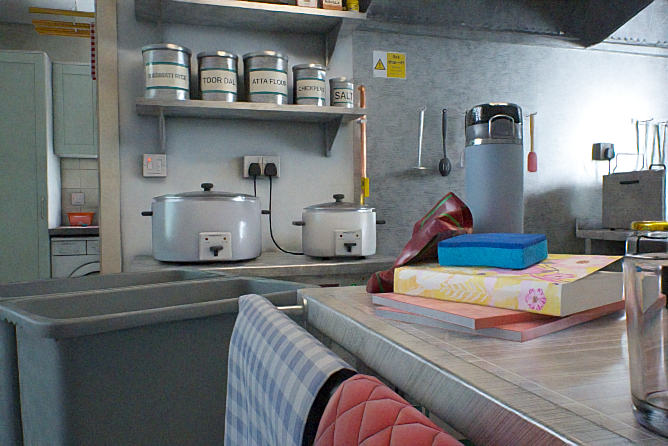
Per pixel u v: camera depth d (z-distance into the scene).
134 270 1.705
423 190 2.637
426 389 0.443
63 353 0.810
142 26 2.260
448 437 0.285
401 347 0.489
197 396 0.938
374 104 2.556
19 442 1.028
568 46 2.812
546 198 2.837
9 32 4.352
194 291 1.203
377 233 2.575
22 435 1.029
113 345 0.846
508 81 2.758
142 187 2.273
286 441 0.453
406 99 2.602
